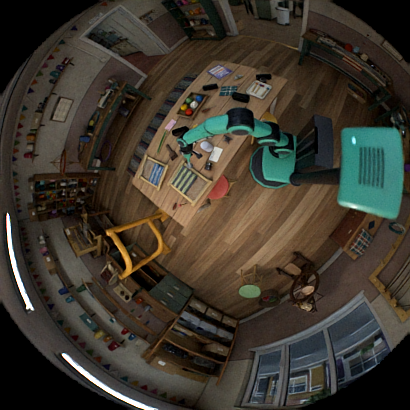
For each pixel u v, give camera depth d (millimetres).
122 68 1358
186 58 1682
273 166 720
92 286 1433
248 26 1089
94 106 1570
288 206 1628
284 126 1495
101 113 1499
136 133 2190
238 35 1257
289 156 684
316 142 562
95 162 2516
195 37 1405
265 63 1336
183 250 2178
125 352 674
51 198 1526
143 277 2044
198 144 1100
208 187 1124
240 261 1912
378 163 96
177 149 1162
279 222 1686
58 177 1571
